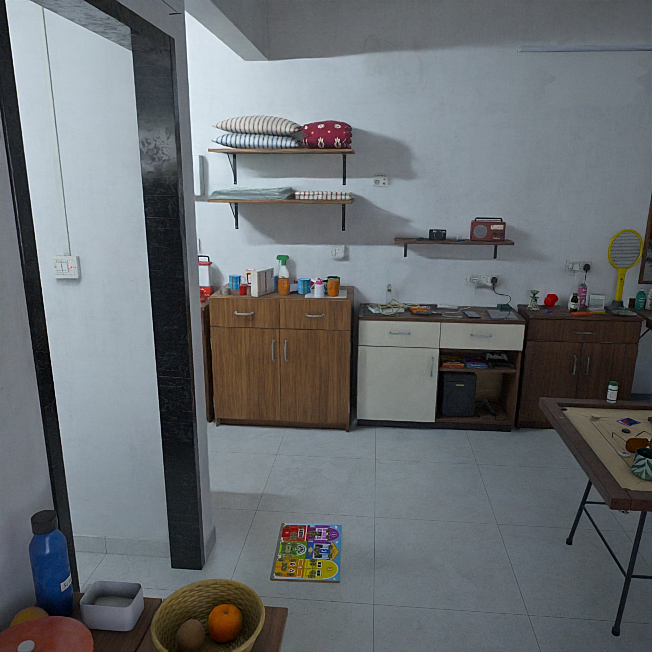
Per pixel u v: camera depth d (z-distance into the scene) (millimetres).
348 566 2485
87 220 2178
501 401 4050
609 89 3512
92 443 2430
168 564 2492
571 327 3601
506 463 3381
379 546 2620
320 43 3593
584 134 3591
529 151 3647
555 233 3763
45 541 1137
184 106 2091
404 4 3493
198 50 3669
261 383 3719
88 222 2179
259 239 3952
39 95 2072
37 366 1212
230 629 1115
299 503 2959
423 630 2139
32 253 1179
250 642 1043
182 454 2314
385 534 2708
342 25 3554
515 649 2056
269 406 3757
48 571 1144
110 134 2086
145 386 2338
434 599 2295
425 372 3678
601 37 3443
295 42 3604
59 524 1314
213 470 3282
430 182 3751
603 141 3592
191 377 2237
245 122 3422
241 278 3832
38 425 1231
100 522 2531
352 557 2544
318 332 3594
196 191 3811
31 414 1205
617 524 2796
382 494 3046
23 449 1181
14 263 1134
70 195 2158
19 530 1176
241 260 4002
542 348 3653
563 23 3442
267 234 3938
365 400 3766
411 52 3558
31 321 1186
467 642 2085
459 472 3276
